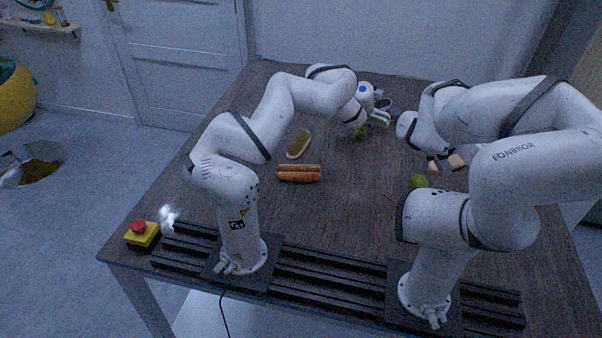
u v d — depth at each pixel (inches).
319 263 38.11
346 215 43.25
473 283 35.40
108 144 108.39
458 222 21.39
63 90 114.26
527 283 36.81
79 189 94.14
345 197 45.47
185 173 29.79
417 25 63.44
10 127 84.82
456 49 64.25
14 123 85.16
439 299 30.99
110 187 94.88
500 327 33.36
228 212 29.46
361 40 67.01
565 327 33.44
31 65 110.43
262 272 35.68
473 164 16.20
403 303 33.10
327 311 34.26
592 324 33.69
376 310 33.21
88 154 104.76
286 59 73.13
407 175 48.72
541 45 83.48
